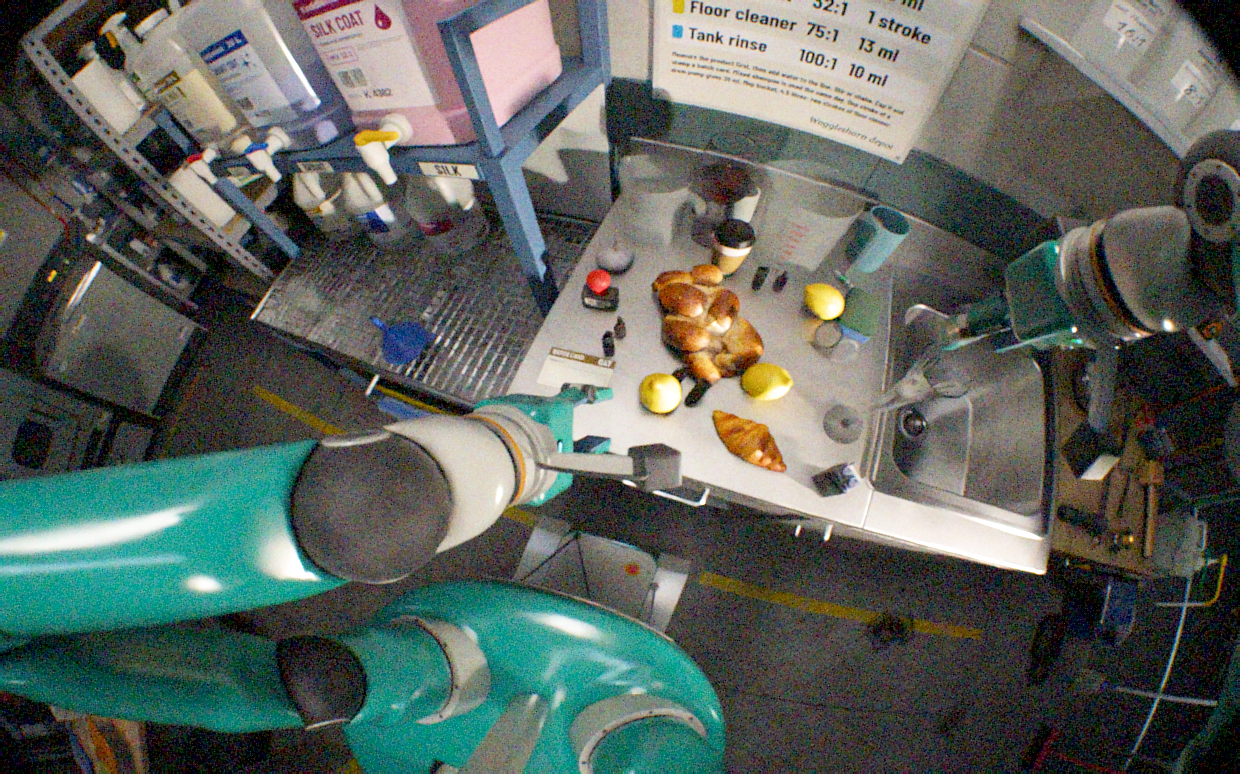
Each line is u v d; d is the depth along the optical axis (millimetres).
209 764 691
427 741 370
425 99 353
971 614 1138
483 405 246
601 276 588
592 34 442
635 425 592
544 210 926
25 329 749
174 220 835
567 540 1155
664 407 549
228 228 753
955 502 517
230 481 102
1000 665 1024
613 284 678
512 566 1335
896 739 978
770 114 528
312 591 124
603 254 653
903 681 1077
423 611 437
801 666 1152
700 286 615
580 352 636
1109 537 454
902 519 519
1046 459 523
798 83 451
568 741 373
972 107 348
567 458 229
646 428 589
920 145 460
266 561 107
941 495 523
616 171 770
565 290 678
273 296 908
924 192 539
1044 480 510
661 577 1163
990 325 190
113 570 62
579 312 661
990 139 377
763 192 693
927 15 253
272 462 118
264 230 798
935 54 301
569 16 445
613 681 403
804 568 1282
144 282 1589
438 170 444
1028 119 306
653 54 484
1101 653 840
